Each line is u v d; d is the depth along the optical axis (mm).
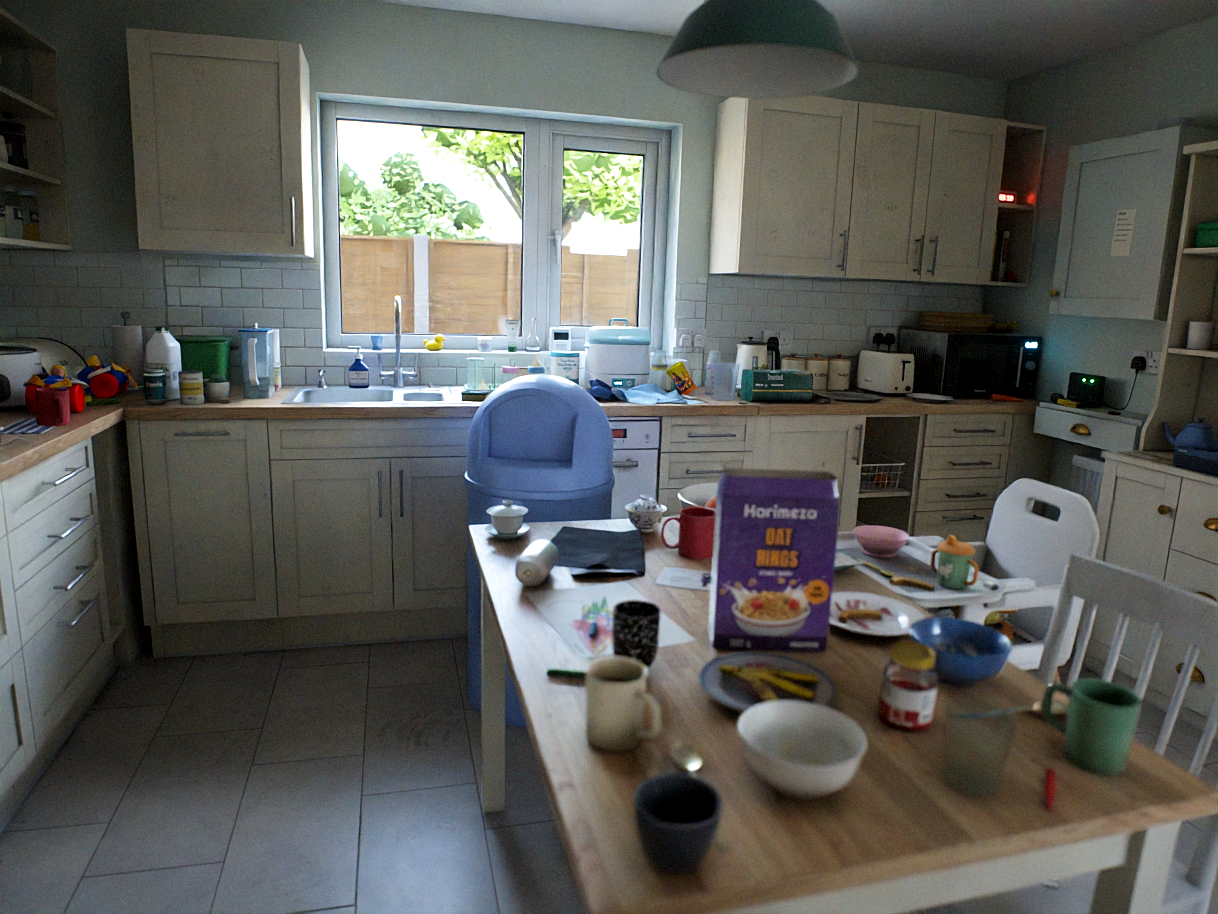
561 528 1965
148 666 2753
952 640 1303
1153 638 1330
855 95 3629
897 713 1082
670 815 855
